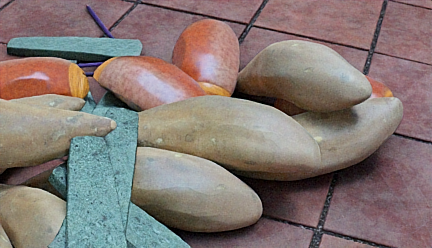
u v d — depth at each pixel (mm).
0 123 473
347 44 797
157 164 506
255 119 512
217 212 506
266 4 870
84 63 701
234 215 511
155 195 500
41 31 778
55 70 618
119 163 487
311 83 549
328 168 567
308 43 578
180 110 539
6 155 475
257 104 530
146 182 501
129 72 608
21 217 463
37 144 475
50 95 583
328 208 564
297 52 571
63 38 741
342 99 539
